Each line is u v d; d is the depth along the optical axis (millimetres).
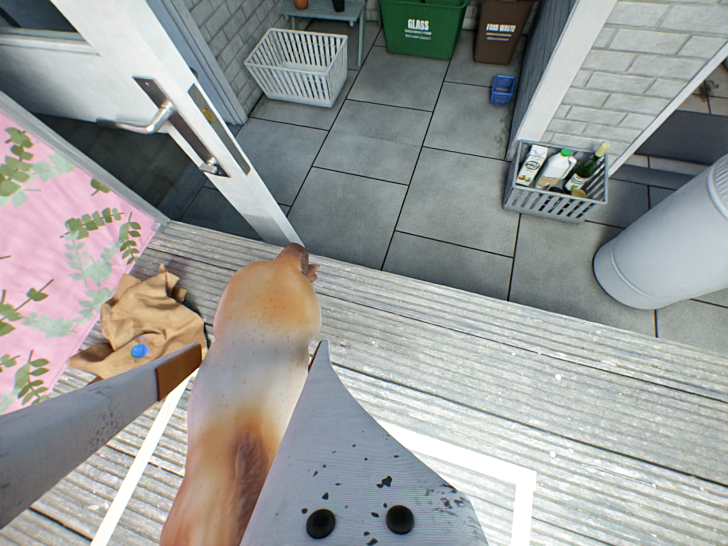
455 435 465
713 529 396
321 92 1832
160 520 450
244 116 1927
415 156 1717
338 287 583
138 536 444
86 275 558
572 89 1224
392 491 50
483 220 1507
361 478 53
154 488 468
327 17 1873
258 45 1863
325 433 67
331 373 101
